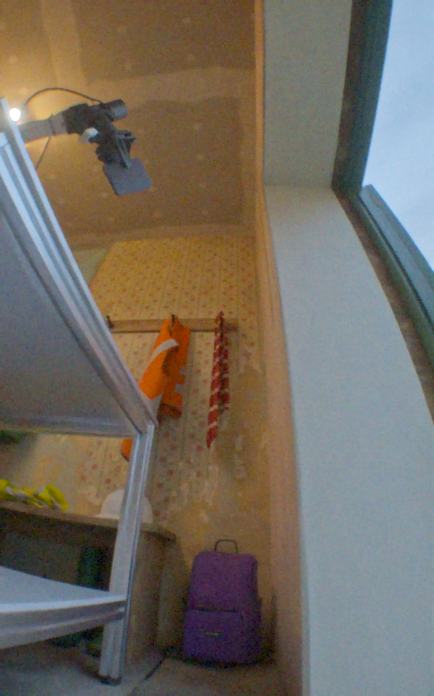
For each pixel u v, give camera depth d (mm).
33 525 1230
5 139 335
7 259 509
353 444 746
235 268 2321
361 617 500
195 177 2213
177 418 1596
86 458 1476
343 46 1067
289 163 1568
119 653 576
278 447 1078
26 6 1210
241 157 2075
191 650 752
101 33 1403
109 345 698
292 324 1008
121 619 630
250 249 2467
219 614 814
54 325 651
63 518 969
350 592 536
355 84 1198
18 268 526
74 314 553
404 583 529
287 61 1154
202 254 2461
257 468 1409
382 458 715
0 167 336
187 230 2588
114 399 795
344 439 757
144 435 957
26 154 376
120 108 697
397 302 1046
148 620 897
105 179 2221
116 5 1277
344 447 744
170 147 2030
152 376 1509
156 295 2189
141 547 921
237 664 771
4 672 456
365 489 673
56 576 1120
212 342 1893
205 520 1274
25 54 1445
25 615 328
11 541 1207
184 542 1218
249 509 1293
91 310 611
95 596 554
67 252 506
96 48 1474
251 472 1399
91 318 619
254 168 2136
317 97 1275
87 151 2034
